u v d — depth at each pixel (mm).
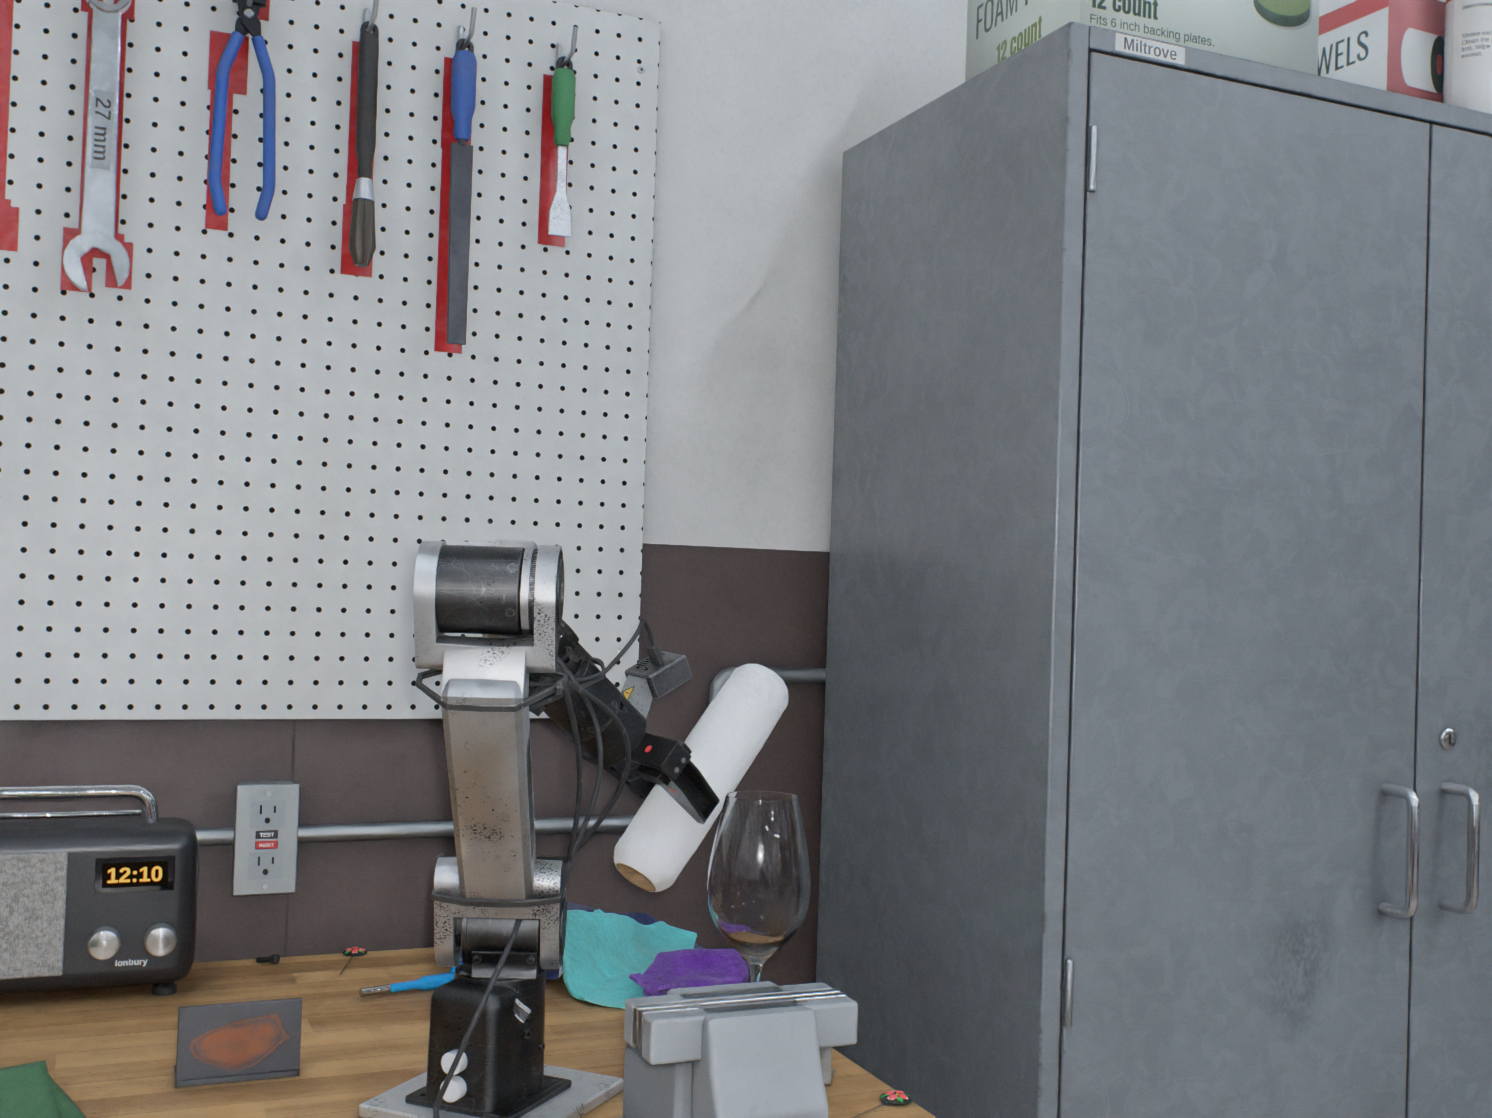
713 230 1734
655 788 1312
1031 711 1358
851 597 1698
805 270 1781
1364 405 1482
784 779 1767
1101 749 1353
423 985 1390
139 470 1470
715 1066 895
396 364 1571
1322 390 1460
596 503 1658
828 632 1749
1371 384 1486
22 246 1429
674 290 1714
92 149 1416
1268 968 1429
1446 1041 1522
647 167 1684
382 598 1564
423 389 1582
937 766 1508
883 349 1650
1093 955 1348
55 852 1302
